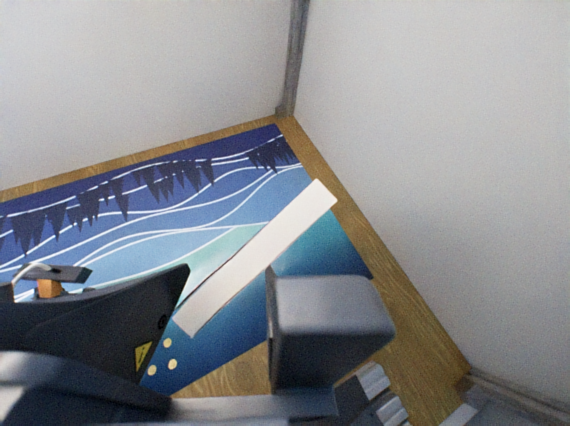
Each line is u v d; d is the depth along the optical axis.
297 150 0.746
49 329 0.055
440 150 0.356
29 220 0.568
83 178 0.639
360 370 0.454
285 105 0.793
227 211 0.618
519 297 0.331
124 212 0.596
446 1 0.275
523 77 0.239
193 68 0.550
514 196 0.288
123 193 0.623
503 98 0.260
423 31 0.312
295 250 0.577
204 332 0.475
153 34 0.455
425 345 0.492
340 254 0.580
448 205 0.380
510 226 0.305
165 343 0.460
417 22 0.314
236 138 0.753
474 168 0.319
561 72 0.214
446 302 0.473
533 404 0.347
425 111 0.354
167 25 0.452
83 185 0.627
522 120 0.253
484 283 0.374
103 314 0.072
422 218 0.445
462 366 0.478
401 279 0.559
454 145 0.333
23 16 0.359
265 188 0.663
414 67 0.343
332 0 0.442
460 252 0.394
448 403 0.445
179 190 0.640
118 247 0.550
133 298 0.087
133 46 0.457
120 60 0.468
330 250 0.583
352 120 0.527
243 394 0.431
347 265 0.567
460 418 0.437
